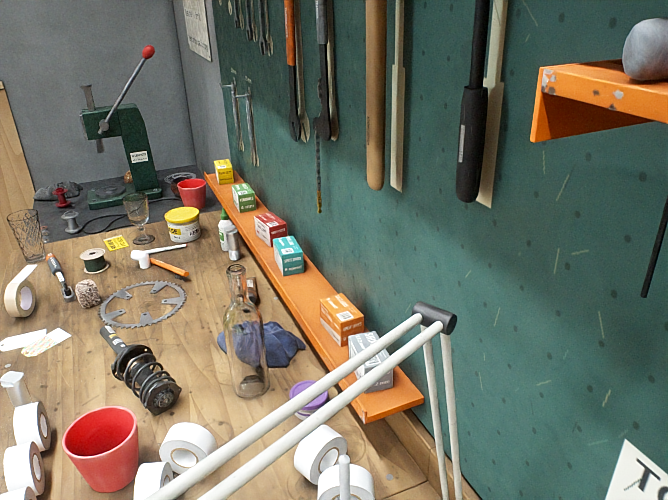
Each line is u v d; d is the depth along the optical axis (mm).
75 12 2191
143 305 1293
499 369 598
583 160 428
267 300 1296
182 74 2462
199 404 991
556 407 521
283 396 1003
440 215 644
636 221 394
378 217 805
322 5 789
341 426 933
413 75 633
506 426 608
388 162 738
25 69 2204
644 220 388
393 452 879
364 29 719
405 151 689
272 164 1285
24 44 2165
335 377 340
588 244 442
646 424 423
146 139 2095
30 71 2214
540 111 286
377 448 887
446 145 601
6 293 1215
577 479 514
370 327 927
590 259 443
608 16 378
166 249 1537
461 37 536
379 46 623
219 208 2058
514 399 583
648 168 376
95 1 2203
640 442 433
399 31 640
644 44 223
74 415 974
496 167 530
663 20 223
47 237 1881
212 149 2156
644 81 240
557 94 271
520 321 546
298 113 1036
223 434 925
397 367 848
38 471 834
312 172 1034
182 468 843
